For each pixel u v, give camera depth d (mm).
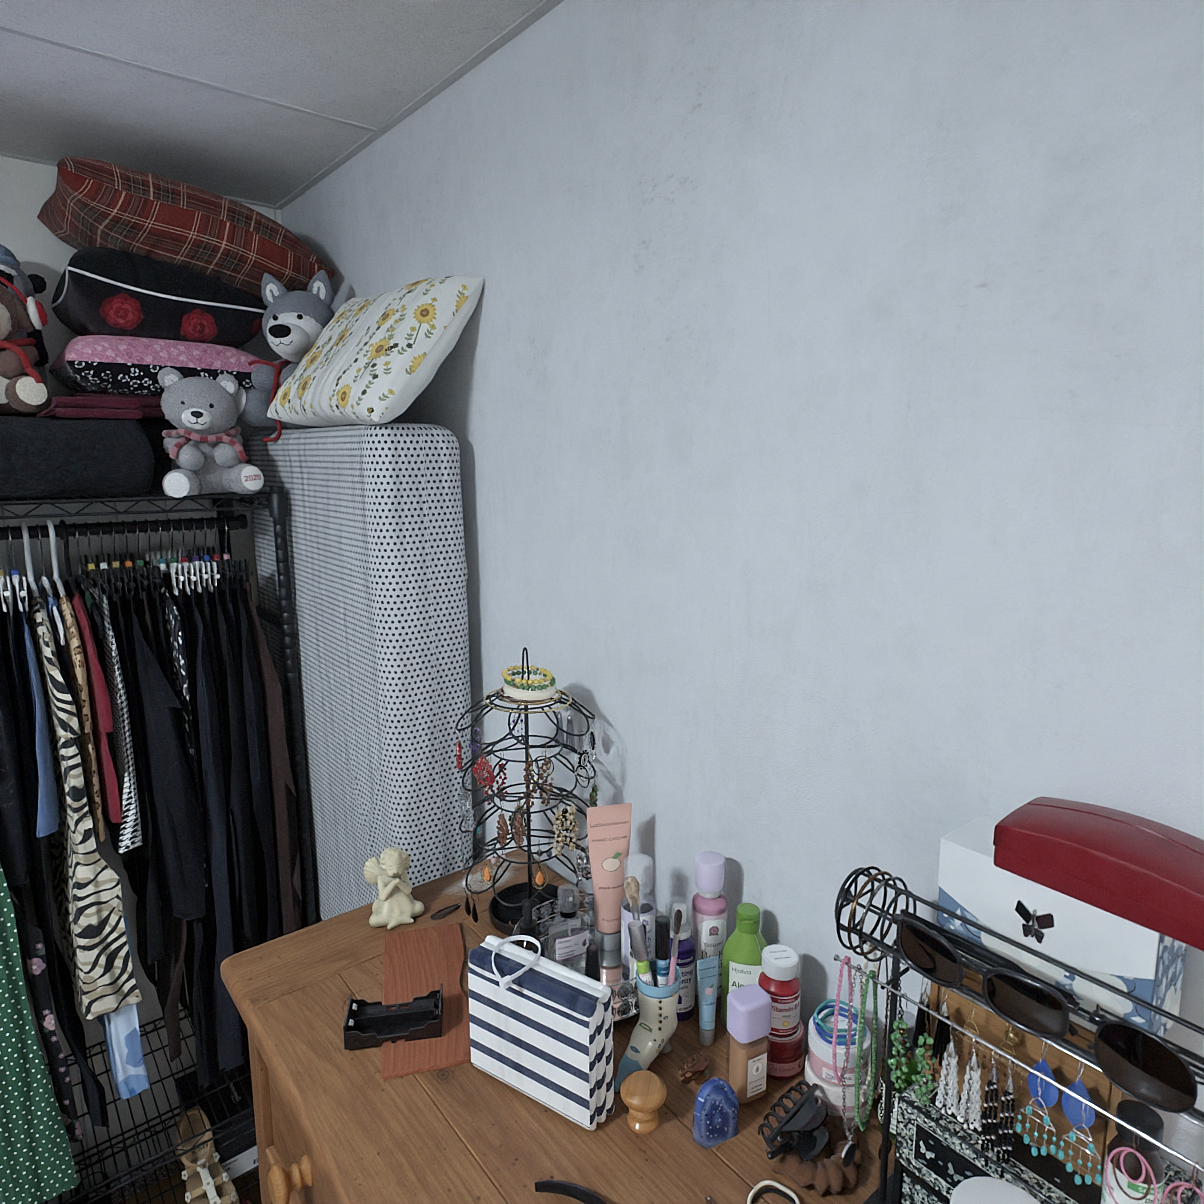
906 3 709
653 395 1015
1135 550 619
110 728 1420
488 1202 735
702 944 969
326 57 1218
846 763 851
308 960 1082
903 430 756
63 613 1452
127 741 1454
